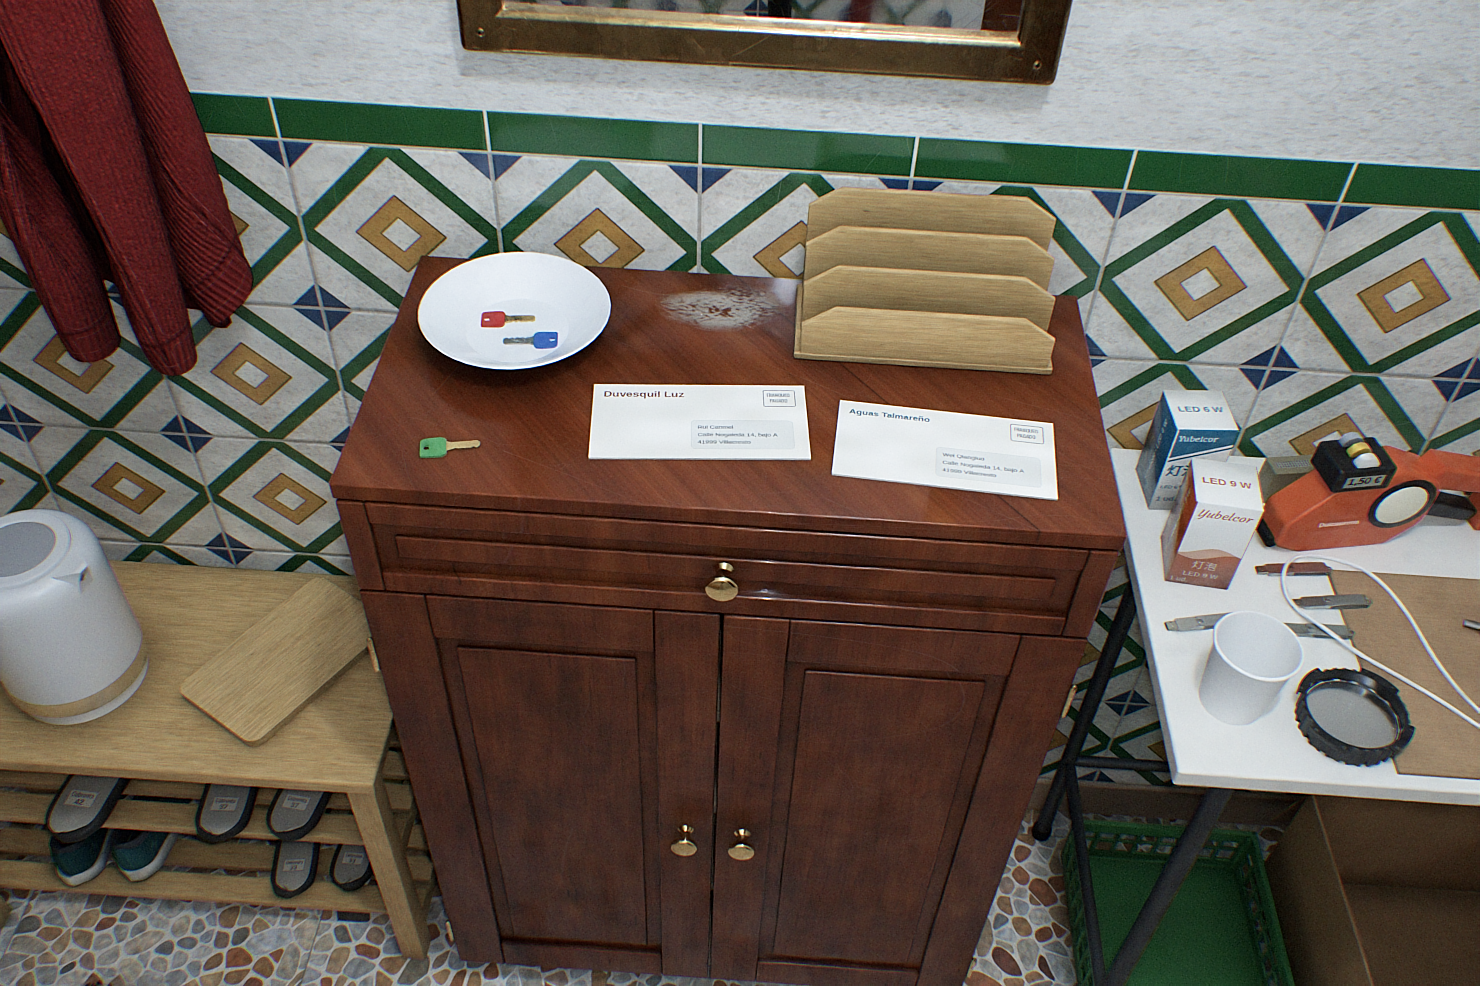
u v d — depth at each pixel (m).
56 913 1.794
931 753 1.290
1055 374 1.193
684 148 1.201
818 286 1.178
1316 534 1.300
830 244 1.186
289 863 1.766
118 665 1.468
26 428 1.516
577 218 1.264
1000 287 1.167
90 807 1.608
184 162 1.166
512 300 1.235
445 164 1.229
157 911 1.801
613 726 1.290
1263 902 1.774
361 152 1.225
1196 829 1.252
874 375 1.184
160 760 1.454
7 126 1.118
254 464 1.537
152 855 1.750
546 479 1.074
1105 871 1.887
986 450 1.114
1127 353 1.342
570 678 1.236
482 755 1.341
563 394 1.150
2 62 1.089
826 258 1.197
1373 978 1.788
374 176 1.243
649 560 1.108
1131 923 1.831
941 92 1.149
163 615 1.599
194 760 1.455
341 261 1.318
